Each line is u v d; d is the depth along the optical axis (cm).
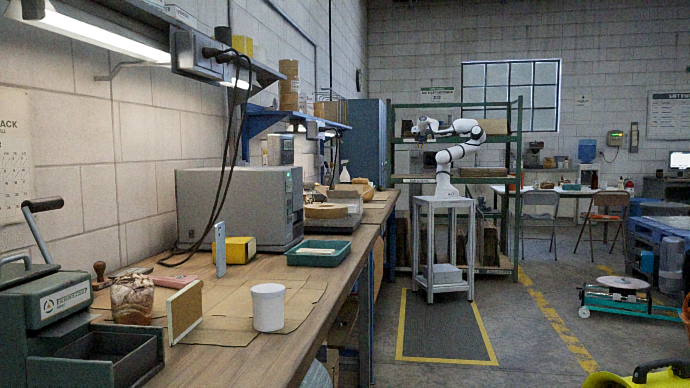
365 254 183.5
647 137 788.6
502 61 822.8
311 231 225.4
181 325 97.7
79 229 142.7
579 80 797.9
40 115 127.9
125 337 84.9
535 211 774.2
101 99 151.9
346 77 623.8
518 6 801.3
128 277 104.8
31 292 73.2
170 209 193.8
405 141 455.9
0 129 115.3
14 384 73.4
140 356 79.0
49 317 75.4
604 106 795.8
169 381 80.6
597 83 794.0
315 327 104.4
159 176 185.6
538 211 773.5
